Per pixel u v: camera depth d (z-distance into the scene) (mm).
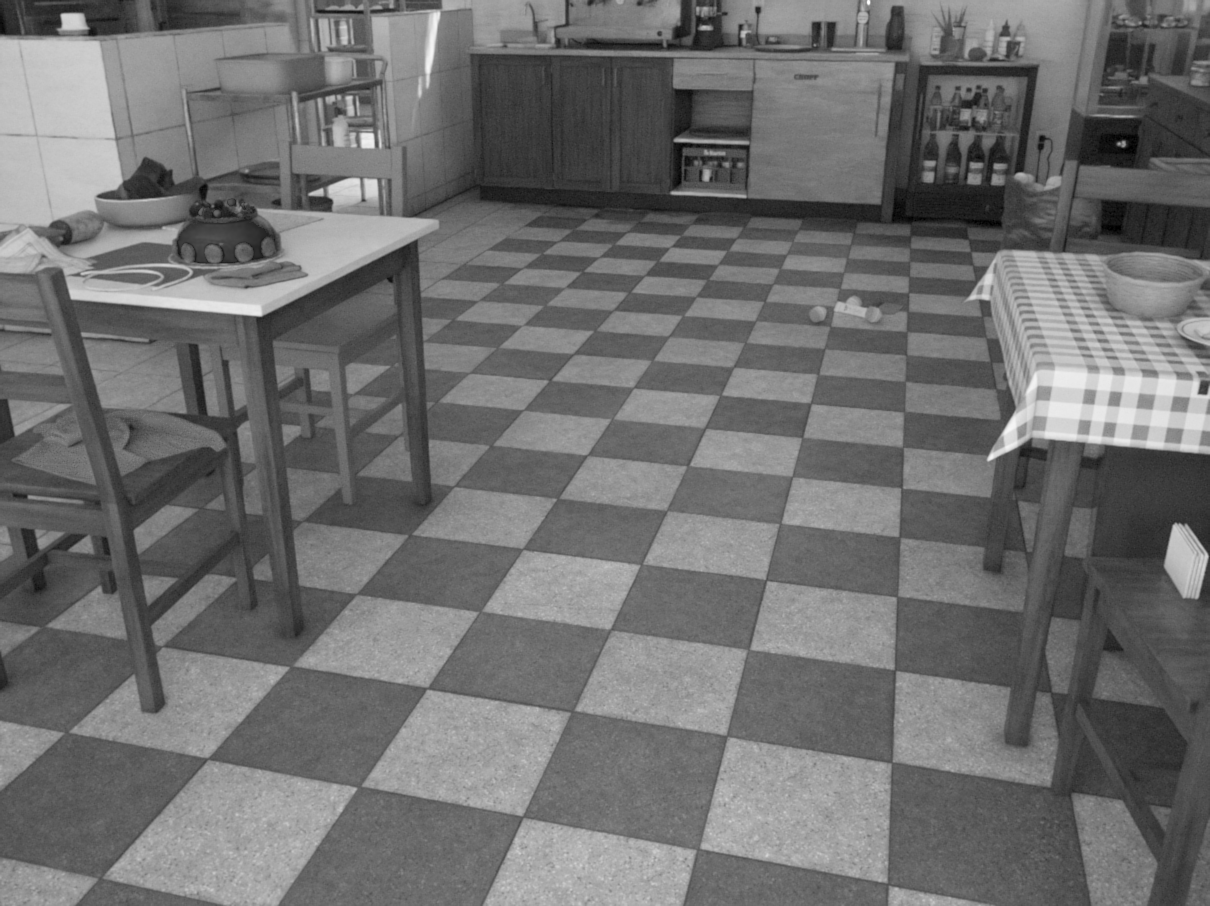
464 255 5605
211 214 2303
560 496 3036
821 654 2331
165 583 2601
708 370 3992
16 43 3935
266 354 2153
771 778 1973
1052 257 2382
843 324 4511
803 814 1889
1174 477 2142
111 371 3979
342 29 7863
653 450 3324
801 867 1779
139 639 2075
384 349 4212
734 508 2965
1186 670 1496
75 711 2151
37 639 2382
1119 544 2235
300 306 2285
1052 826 1862
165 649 2348
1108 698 2190
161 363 4061
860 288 5026
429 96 6559
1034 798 1925
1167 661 1516
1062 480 1838
